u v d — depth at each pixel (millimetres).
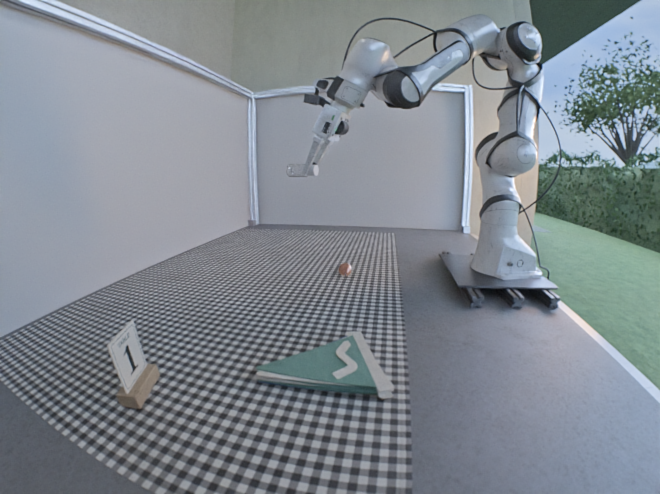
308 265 945
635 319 1577
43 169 493
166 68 873
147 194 892
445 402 342
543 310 570
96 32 532
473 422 299
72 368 355
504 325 526
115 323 522
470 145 1369
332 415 332
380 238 1331
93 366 373
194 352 455
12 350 355
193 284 769
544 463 215
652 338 1292
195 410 324
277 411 337
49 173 512
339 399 362
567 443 230
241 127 1519
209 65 1397
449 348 469
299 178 1644
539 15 2361
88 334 464
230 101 1367
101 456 220
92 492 175
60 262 565
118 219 770
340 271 845
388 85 556
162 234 986
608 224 4954
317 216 1680
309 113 1535
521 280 671
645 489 139
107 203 720
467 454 253
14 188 422
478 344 471
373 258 1017
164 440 266
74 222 607
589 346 405
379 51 560
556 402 299
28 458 180
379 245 1201
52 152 511
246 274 858
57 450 206
